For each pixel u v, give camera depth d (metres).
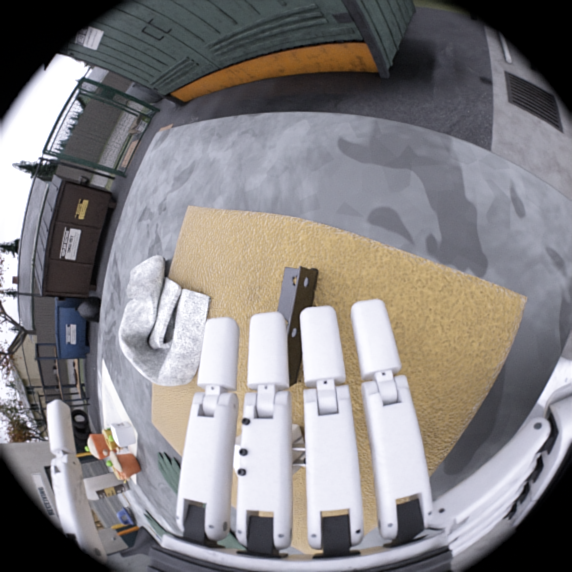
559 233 0.066
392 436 0.054
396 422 0.057
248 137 0.198
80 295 2.940
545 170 0.481
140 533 0.404
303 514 0.138
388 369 0.071
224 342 0.086
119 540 2.058
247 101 1.498
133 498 0.418
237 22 0.703
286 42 0.858
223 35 0.845
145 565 1.448
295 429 0.139
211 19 0.663
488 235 0.097
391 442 0.052
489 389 0.088
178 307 0.204
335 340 0.080
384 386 0.068
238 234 0.189
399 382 0.068
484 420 0.087
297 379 0.153
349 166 0.144
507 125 0.568
